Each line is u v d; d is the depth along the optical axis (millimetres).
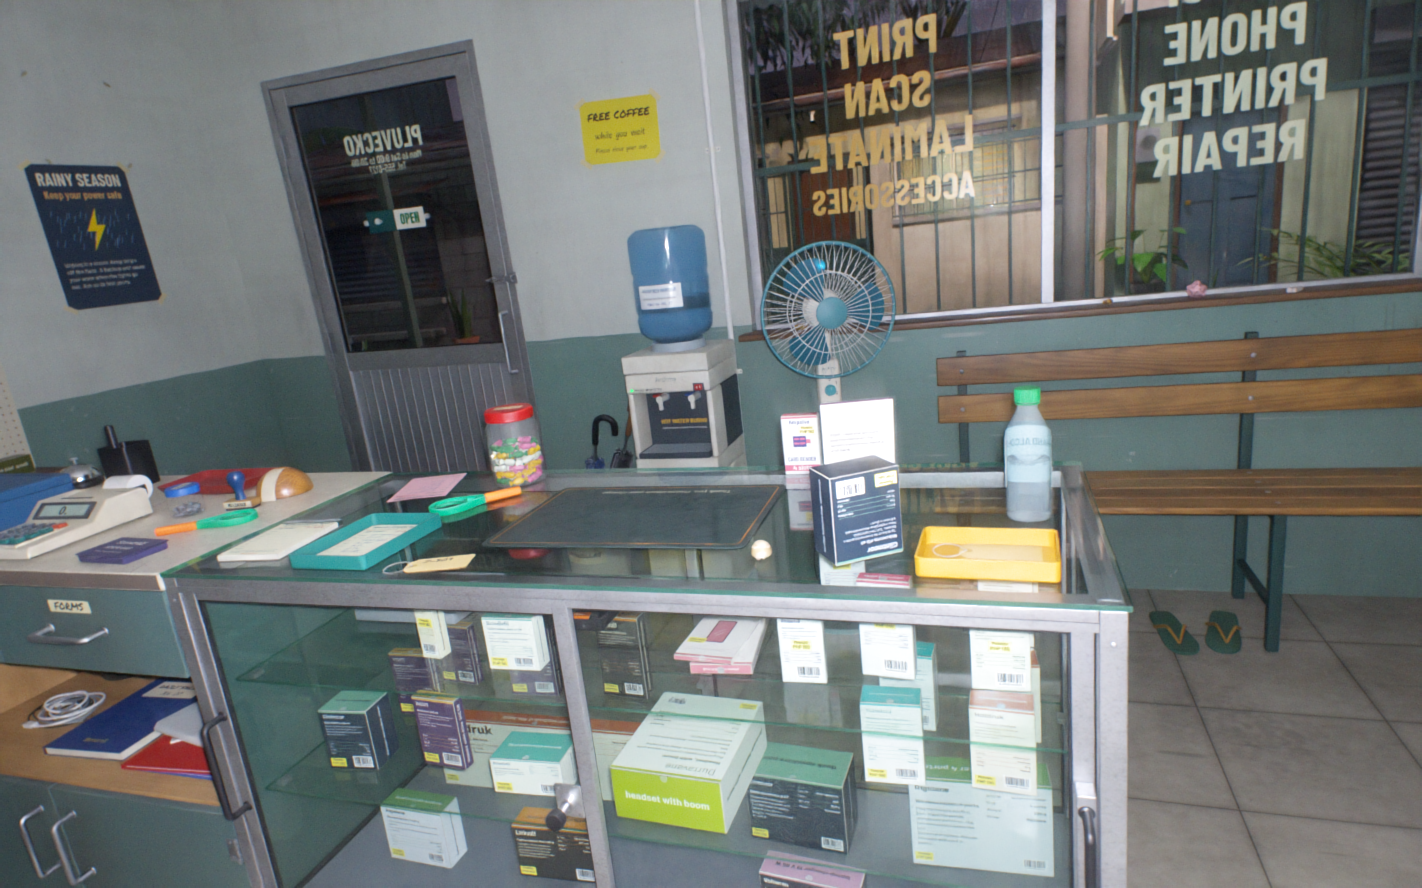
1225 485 2448
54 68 2960
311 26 3213
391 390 3589
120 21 3188
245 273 3637
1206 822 1768
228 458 3566
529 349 3304
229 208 3568
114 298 3134
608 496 1346
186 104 3434
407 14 3078
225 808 1284
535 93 3007
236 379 3612
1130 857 1696
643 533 1153
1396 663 2251
